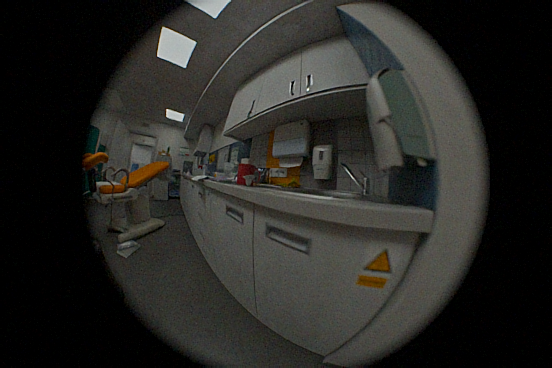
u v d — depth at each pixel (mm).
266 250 288
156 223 852
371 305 105
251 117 833
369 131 591
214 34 421
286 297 231
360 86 368
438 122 64
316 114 726
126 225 418
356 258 159
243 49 592
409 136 107
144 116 1343
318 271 197
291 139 797
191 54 563
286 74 644
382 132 152
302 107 666
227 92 1242
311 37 463
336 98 516
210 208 558
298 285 217
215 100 1381
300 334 169
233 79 1006
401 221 111
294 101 580
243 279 356
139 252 355
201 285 470
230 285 437
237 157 1439
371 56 198
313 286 195
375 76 130
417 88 78
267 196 272
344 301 144
